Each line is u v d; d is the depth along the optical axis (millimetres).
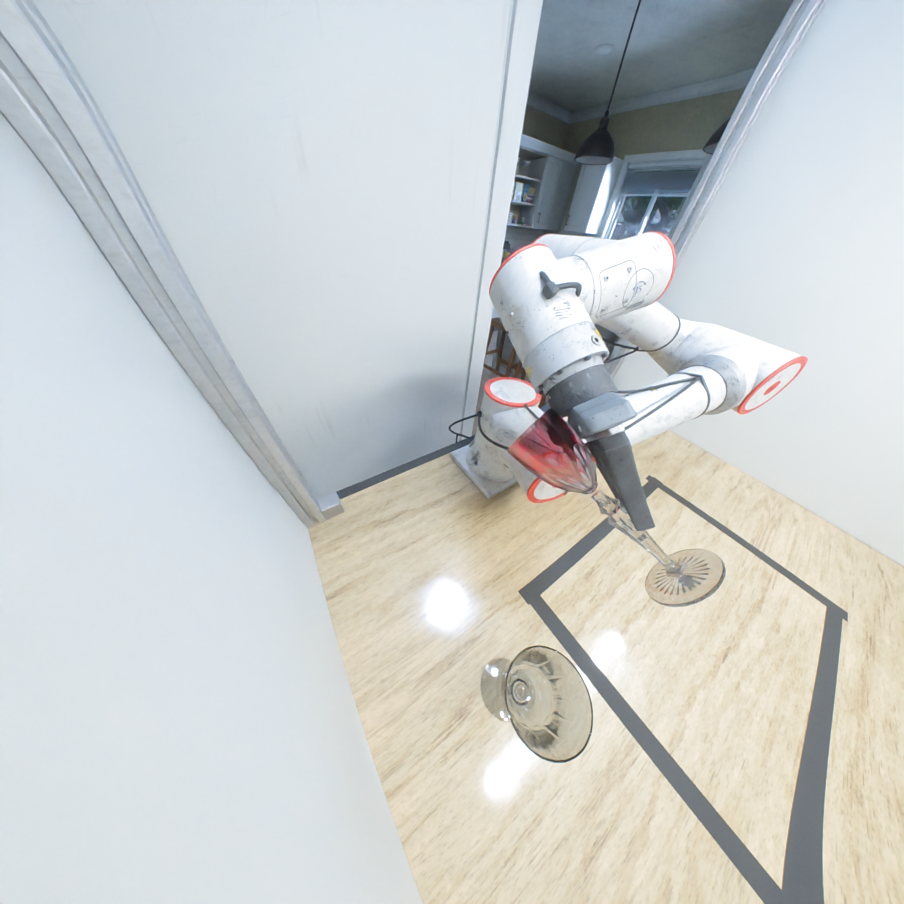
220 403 259
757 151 434
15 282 88
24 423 77
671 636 366
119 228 154
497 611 388
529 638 362
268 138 290
